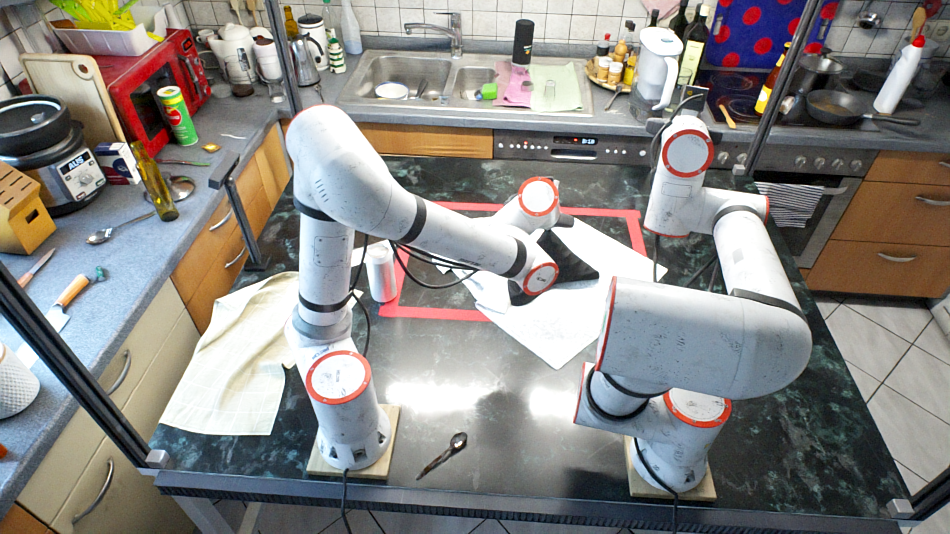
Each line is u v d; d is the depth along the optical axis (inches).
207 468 43.87
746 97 83.06
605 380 31.39
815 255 90.66
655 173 38.03
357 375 39.53
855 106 79.42
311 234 36.32
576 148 80.88
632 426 38.78
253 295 55.95
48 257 56.55
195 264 63.13
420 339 53.44
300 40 80.79
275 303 56.61
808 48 88.70
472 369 50.96
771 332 23.16
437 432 46.33
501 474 43.73
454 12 87.18
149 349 55.87
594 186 71.78
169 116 69.66
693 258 62.01
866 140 75.32
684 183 36.21
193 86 76.79
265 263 60.25
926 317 96.95
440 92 95.95
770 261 29.29
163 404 58.78
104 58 67.67
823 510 41.78
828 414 47.77
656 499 42.35
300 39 80.94
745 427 46.83
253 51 84.11
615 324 23.85
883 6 84.79
